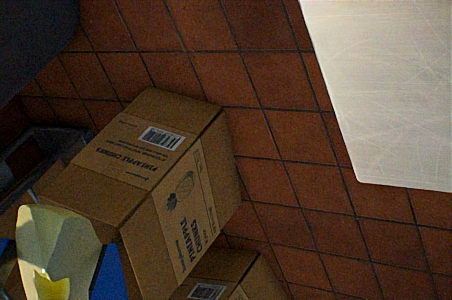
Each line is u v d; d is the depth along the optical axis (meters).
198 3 1.694
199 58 1.810
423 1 0.308
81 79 2.133
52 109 2.320
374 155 0.380
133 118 1.892
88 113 2.226
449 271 1.821
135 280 1.950
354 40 0.340
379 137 0.370
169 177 1.741
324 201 1.904
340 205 1.881
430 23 0.313
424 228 1.771
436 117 0.343
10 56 1.746
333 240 1.988
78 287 0.282
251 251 2.227
